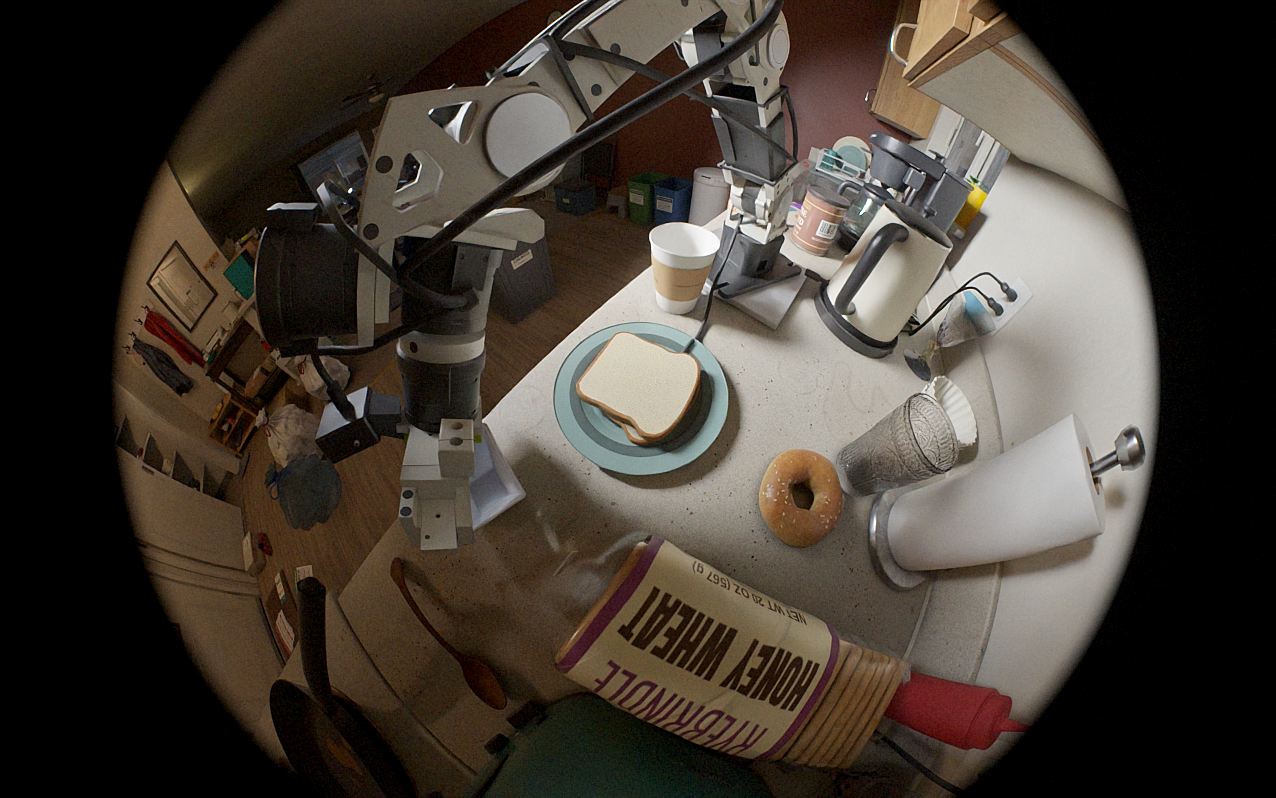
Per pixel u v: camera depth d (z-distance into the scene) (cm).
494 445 23.3
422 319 10.9
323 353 9.8
